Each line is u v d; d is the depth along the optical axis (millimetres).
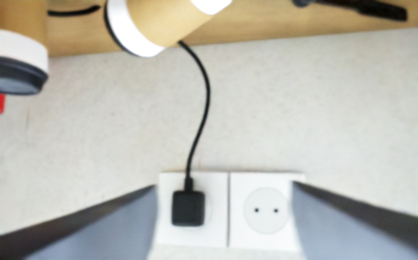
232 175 412
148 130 457
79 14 358
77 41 450
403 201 375
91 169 466
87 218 77
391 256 57
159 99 461
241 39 434
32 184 482
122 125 467
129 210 91
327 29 404
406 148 383
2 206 487
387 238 57
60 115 491
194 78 455
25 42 272
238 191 407
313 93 416
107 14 302
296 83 423
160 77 466
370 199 382
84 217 78
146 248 103
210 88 426
